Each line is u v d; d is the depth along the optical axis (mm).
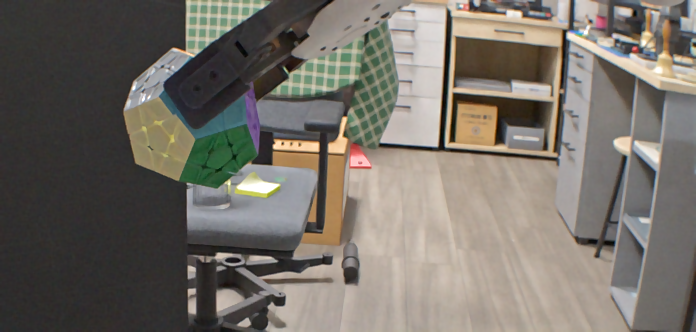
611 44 2711
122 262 935
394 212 3231
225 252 1673
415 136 4165
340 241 2913
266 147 2050
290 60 488
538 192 3555
